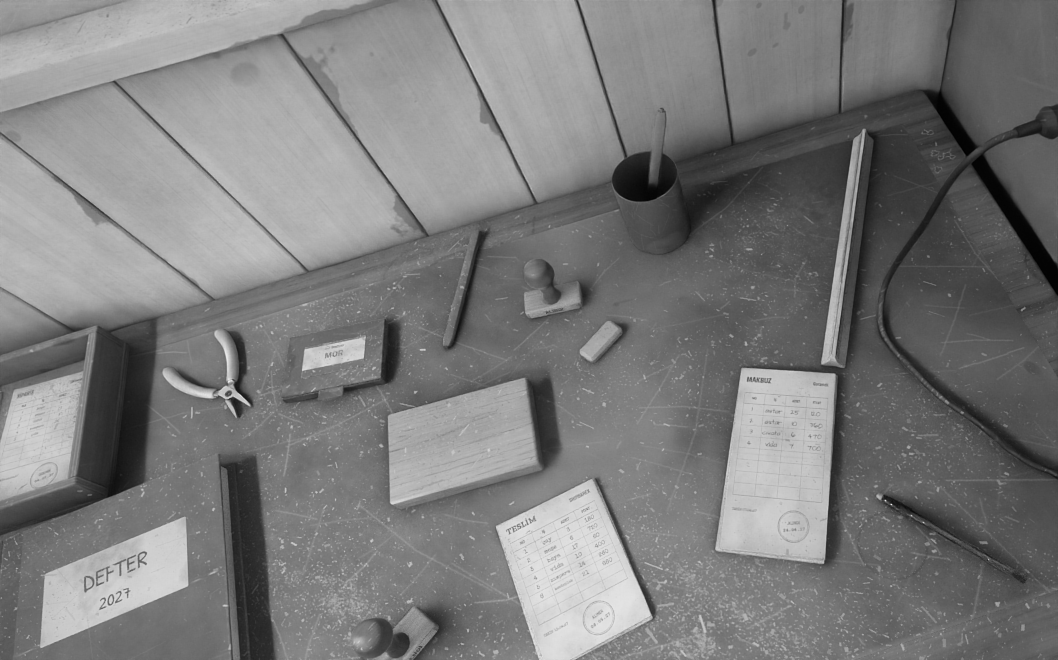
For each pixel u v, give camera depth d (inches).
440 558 29.67
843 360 31.92
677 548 28.88
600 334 33.57
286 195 33.87
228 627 28.04
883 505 28.88
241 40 27.04
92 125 28.65
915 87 39.79
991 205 35.43
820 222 35.97
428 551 29.86
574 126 35.36
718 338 33.35
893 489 29.15
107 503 31.17
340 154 32.91
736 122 38.18
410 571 29.53
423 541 30.09
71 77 26.40
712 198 37.41
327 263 37.98
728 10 32.63
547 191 38.28
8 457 33.47
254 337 36.08
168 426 34.07
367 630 25.50
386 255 37.80
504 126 34.21
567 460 31.19
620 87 34.31
